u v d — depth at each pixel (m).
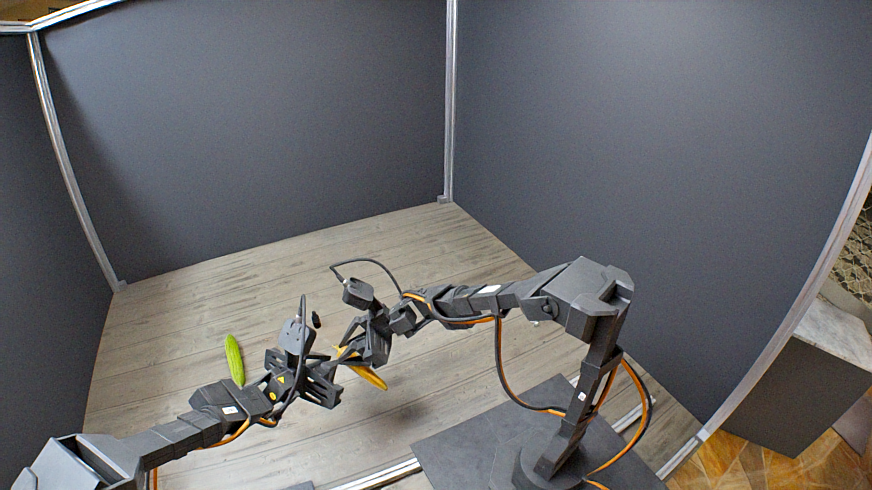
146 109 0.854
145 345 0.855
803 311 0.427
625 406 0.760
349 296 0.613
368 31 1.080
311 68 1.062
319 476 0.629
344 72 1.121
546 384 0.798
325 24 1.004
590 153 0.852
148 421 0.661
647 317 0.809
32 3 1.448
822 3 0.279
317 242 1.309
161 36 0.769
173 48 0.809
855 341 0.969
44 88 0.607
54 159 0.708
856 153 0.312
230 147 1.062
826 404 1.022
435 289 0.617
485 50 1.088
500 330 0.496
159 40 0.772
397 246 1.294
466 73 1.221
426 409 0.777
